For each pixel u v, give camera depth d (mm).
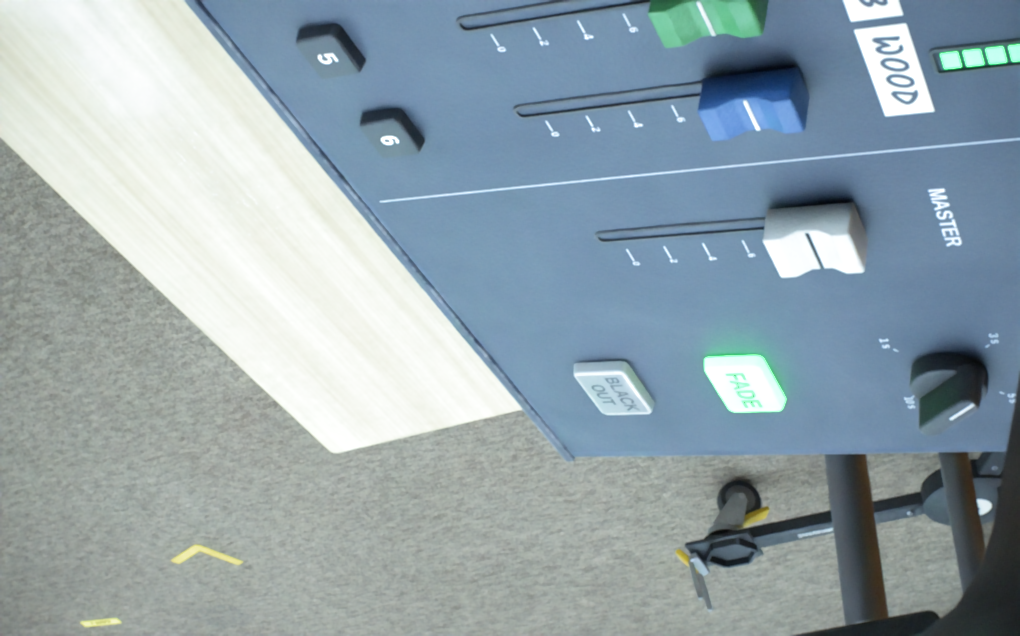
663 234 420
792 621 2939
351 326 578
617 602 2865
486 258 452
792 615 2915
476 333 493
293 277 553
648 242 425
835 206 387
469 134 400
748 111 350
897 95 349
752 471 2452
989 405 461
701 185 397
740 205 401
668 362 482
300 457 2425
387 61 381
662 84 365
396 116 395
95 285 2050
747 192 395
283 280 555
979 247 393
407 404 623
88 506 2574
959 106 347
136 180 509
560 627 2962
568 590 2822
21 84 470
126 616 2950
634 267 438
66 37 454
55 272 2026
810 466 2439
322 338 585
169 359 2197
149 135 490
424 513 2576
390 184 429
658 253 429
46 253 1992
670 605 2876
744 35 325
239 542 2675
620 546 2673
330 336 584
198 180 509
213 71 466
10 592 2871
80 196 516
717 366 470
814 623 2947
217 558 2729
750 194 395
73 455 2431
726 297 441
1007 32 323
